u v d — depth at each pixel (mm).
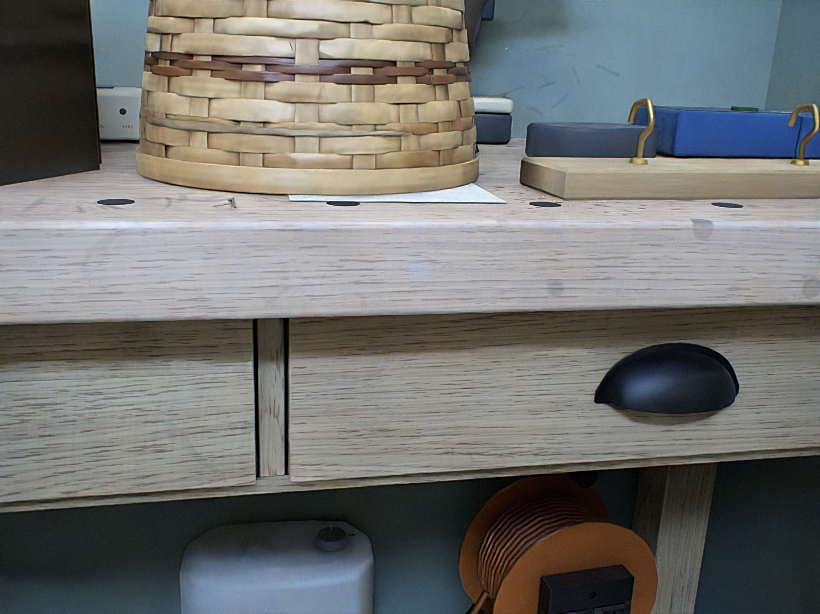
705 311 517
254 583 831
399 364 482
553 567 889
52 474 457
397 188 479
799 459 973
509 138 853
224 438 472
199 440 470
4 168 457
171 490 490
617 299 438
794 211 483
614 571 898
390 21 465
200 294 389
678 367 506
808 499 960
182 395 459
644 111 838
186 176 477
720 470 1133
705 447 548
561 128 684
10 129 458
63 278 373
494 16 918
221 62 457
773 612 1028
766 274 453
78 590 1014
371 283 405
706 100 1003
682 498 1040
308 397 476
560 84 957
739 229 441
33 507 475
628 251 431
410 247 404
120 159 598
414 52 475
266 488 503
